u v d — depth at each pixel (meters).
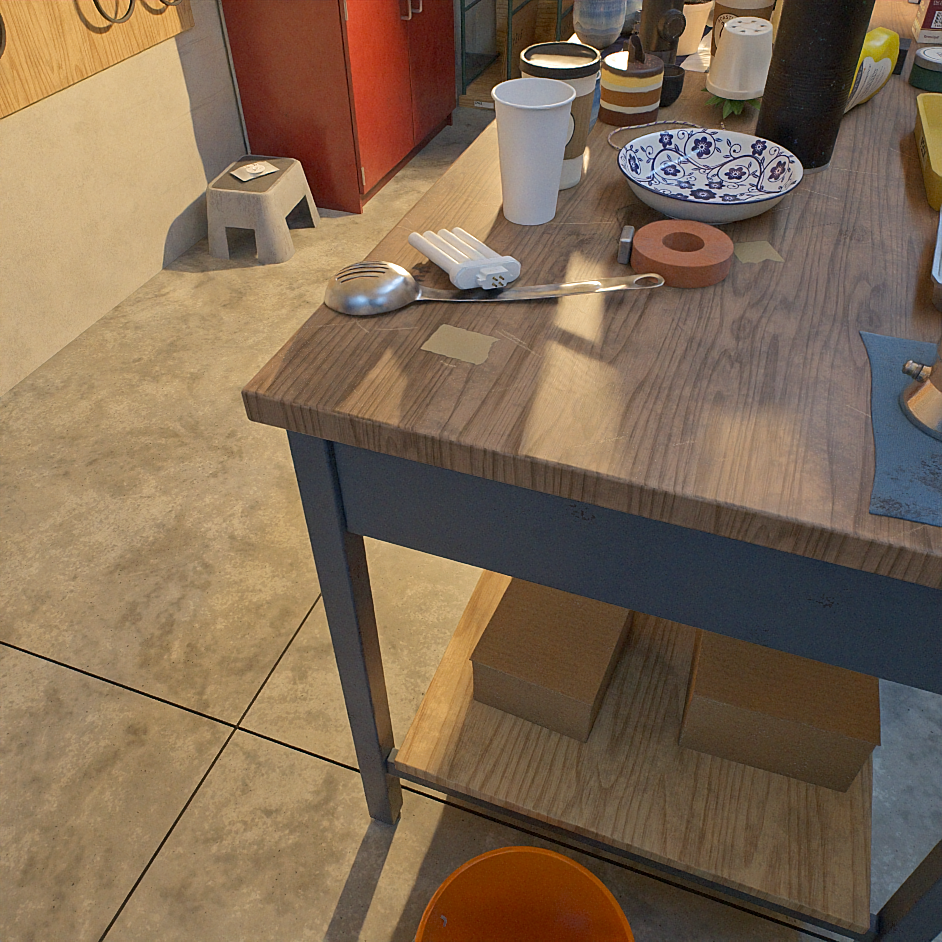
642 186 0.916
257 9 2.608
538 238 0.932
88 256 2.389
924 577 0.601
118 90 2.352
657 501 0.644
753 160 1.011
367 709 1.106
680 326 0.798
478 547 0.819
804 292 0.841
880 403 0.706
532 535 0.779
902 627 0.690
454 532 0.817
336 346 0.782
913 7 1.592
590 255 0.902
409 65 3.021
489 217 0.972
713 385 0.730
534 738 1.208
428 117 3.277
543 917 1.139
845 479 0.640
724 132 1.027
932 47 1.277
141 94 2.438
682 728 1.168
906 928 0.982
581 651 1.193
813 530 0.609
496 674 1.182
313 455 0.801
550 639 1.209
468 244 0.899
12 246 2.138
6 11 1.947
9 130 2.052
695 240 0.883
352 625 0.980
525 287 0.841
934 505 0.616
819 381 0.732
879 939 1.031
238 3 2.617
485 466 0.686
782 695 1.102
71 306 2.371
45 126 2.149
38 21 2.034
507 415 0.703
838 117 1.011
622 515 0.721
